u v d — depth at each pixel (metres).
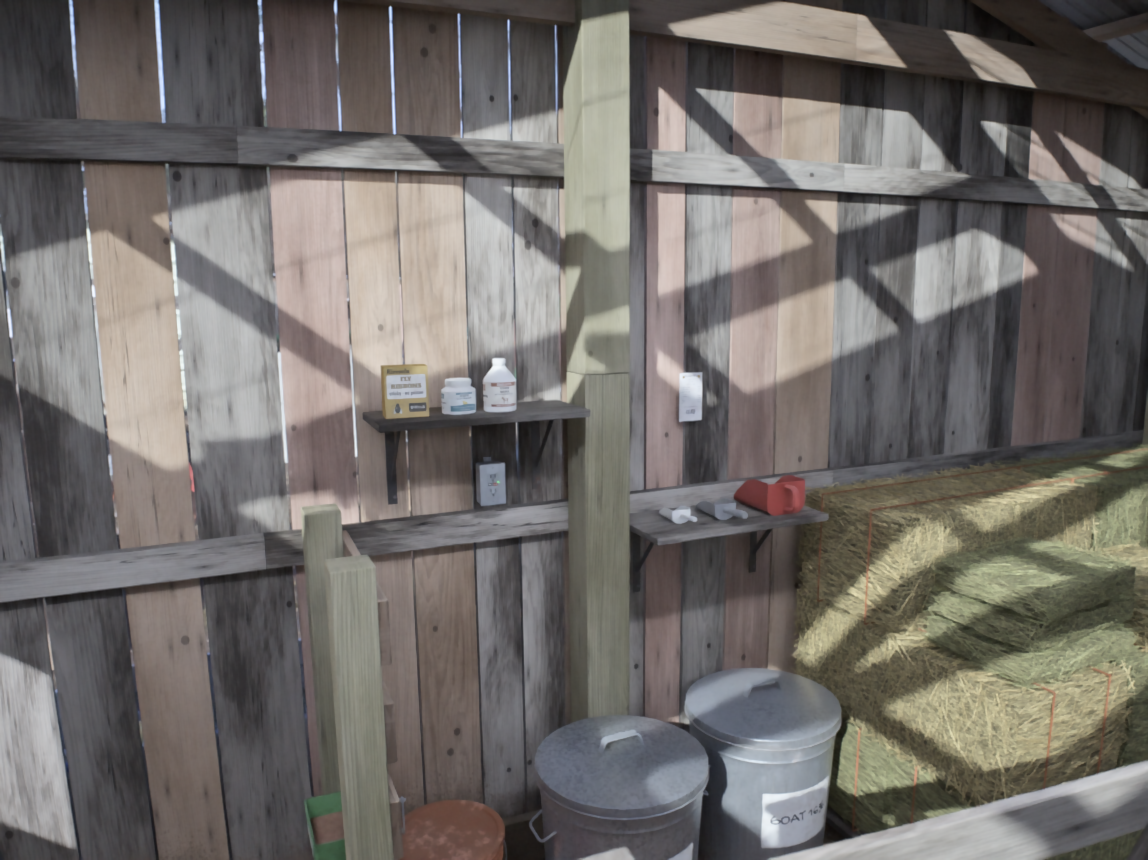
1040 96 3.128
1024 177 3.154
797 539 2.963
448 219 2.303
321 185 2.157
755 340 2.767
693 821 2.178
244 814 2.318
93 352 2.003
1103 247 3.395
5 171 1.873
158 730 2.191
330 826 2.028
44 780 2.095
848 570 2.649
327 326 2.217
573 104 2.280
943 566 2.351
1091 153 3.287
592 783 2.122
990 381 3.237
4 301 1.912
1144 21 3.064
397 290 2.276
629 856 0.768
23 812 2.085
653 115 2.501
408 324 2.302
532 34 2.319
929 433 3.146
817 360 2.881
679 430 2.701
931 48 2.724
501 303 2.400
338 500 2.297
